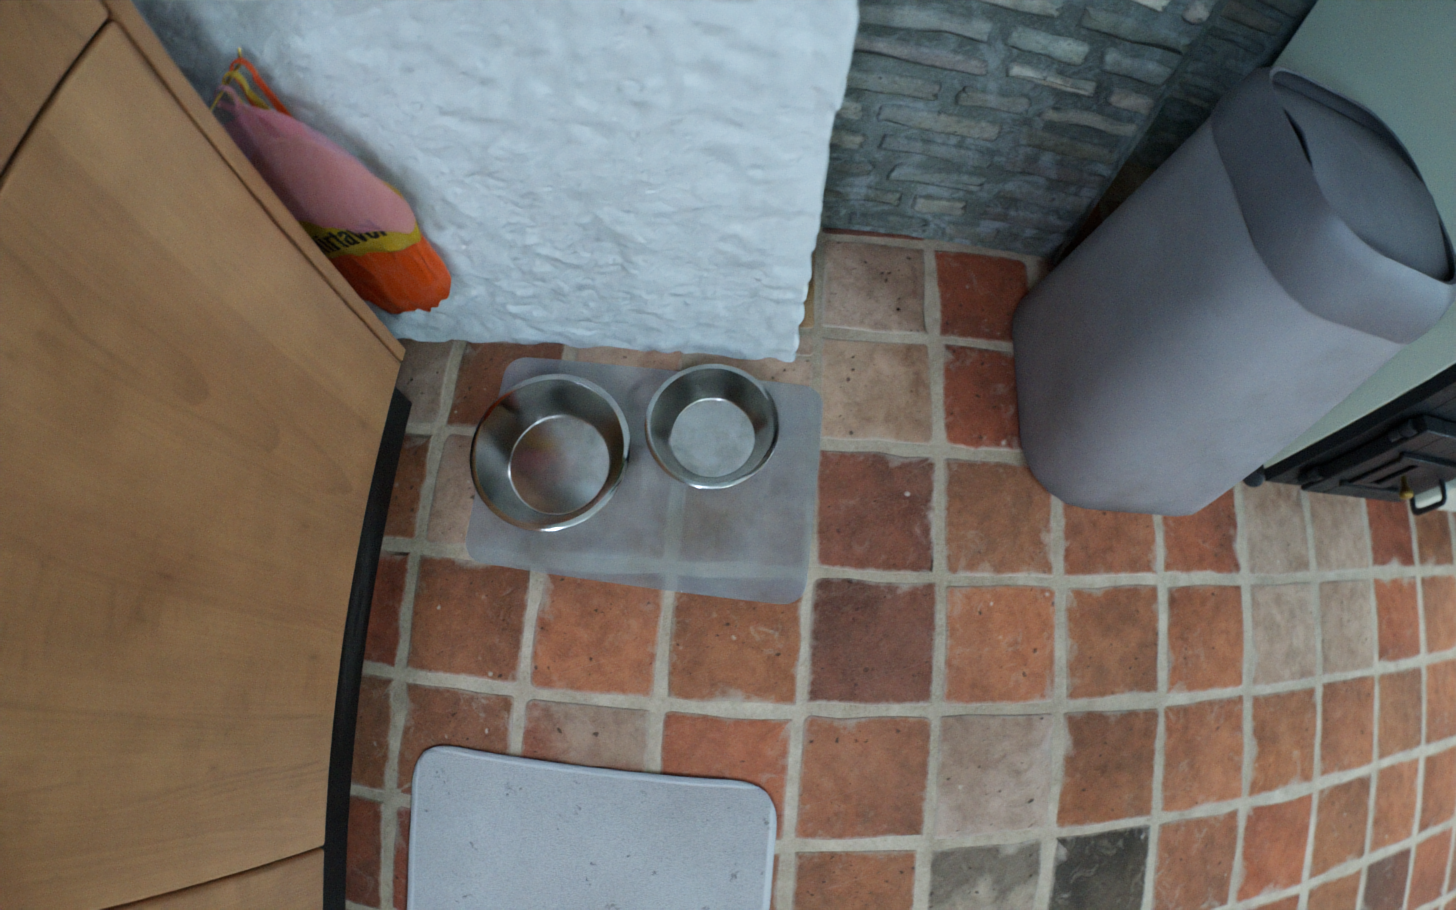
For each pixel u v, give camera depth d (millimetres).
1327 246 390
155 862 363
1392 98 486
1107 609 849
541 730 812
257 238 490
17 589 267
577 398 900
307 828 597
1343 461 686
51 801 271
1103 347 715
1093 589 859
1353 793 739
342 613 698
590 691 828
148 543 397
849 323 975
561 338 954
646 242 709
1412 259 386
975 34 631
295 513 601
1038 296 889
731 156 574
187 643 440
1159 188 601
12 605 262
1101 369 718
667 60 472
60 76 236
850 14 412
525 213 677
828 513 893
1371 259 372
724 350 951
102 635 344
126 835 338
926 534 883
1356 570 853
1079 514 889
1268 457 689
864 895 747
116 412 356
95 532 341
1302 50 638
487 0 410
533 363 960
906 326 974
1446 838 682
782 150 565
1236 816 750
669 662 838
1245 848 733
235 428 498
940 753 800
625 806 779
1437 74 396
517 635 848
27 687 268
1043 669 828
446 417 938
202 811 434
